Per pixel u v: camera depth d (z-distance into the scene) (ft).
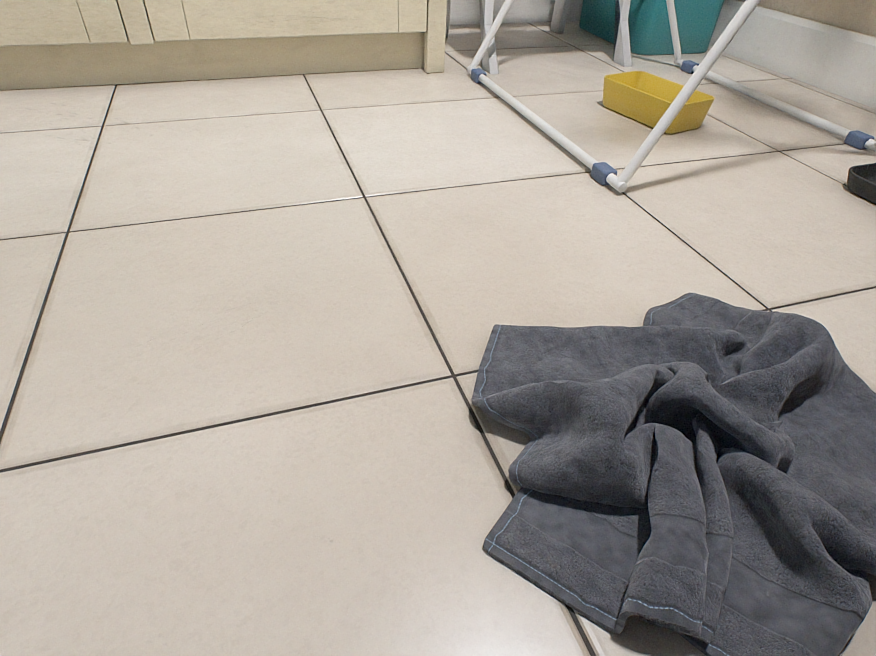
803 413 1.536
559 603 1.140
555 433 1.386
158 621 1.082
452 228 2.291
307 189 2.510
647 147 2.476
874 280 2.121
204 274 1.975
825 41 3.998
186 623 1.081
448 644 1.071
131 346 1.676
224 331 1.745
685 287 2.034
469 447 1.437
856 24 3.834
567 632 1.096
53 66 3.360
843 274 2.145
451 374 1.645
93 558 1.172
